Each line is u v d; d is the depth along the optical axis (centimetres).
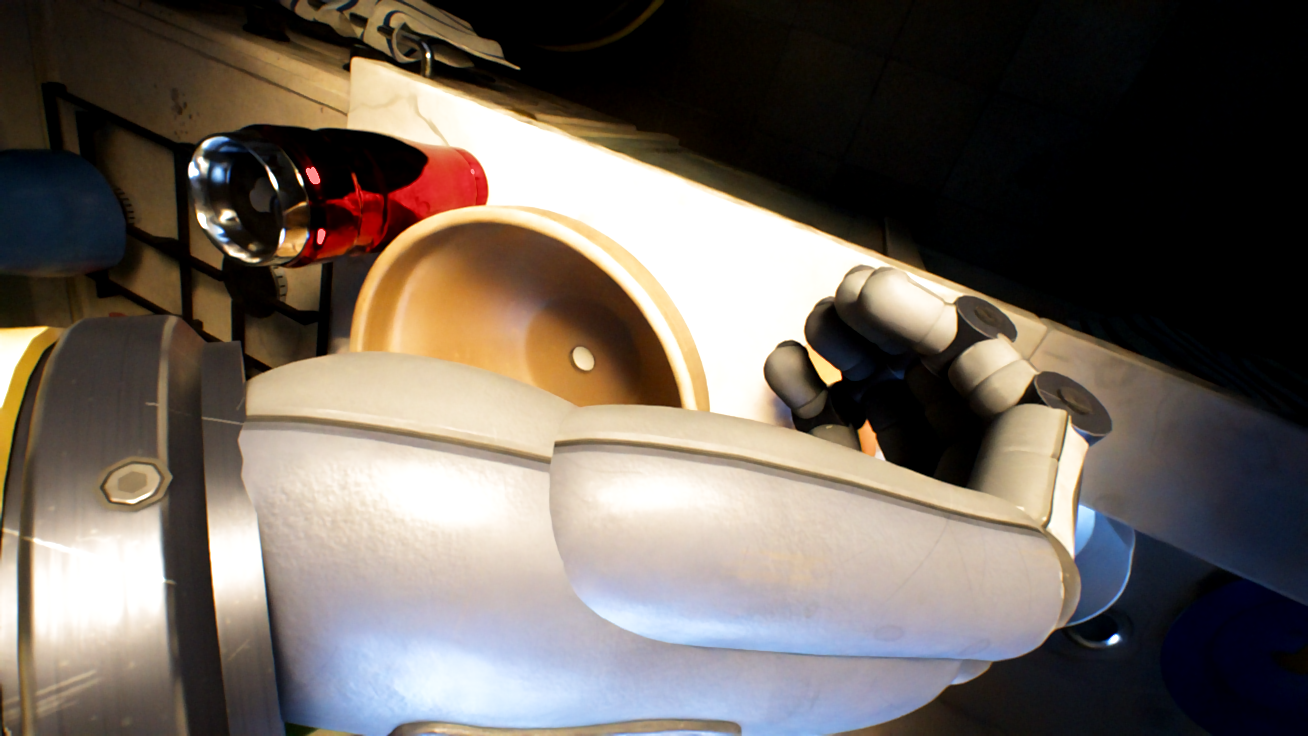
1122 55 99.2
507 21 107.7
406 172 39.8
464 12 137.2
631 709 6.0
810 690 6.8
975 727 72.4
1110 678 65.6
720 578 5.3
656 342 45.0
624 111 131.7
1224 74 95.6
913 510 6.2
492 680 5.1
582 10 102.3
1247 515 38.4
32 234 61.5
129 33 64.8
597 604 5.2
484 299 49.0
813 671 6.7
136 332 5.1
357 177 36.3
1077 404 9.4
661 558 5.2
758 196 94.1
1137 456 39.5
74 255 65.2
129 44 65.4
